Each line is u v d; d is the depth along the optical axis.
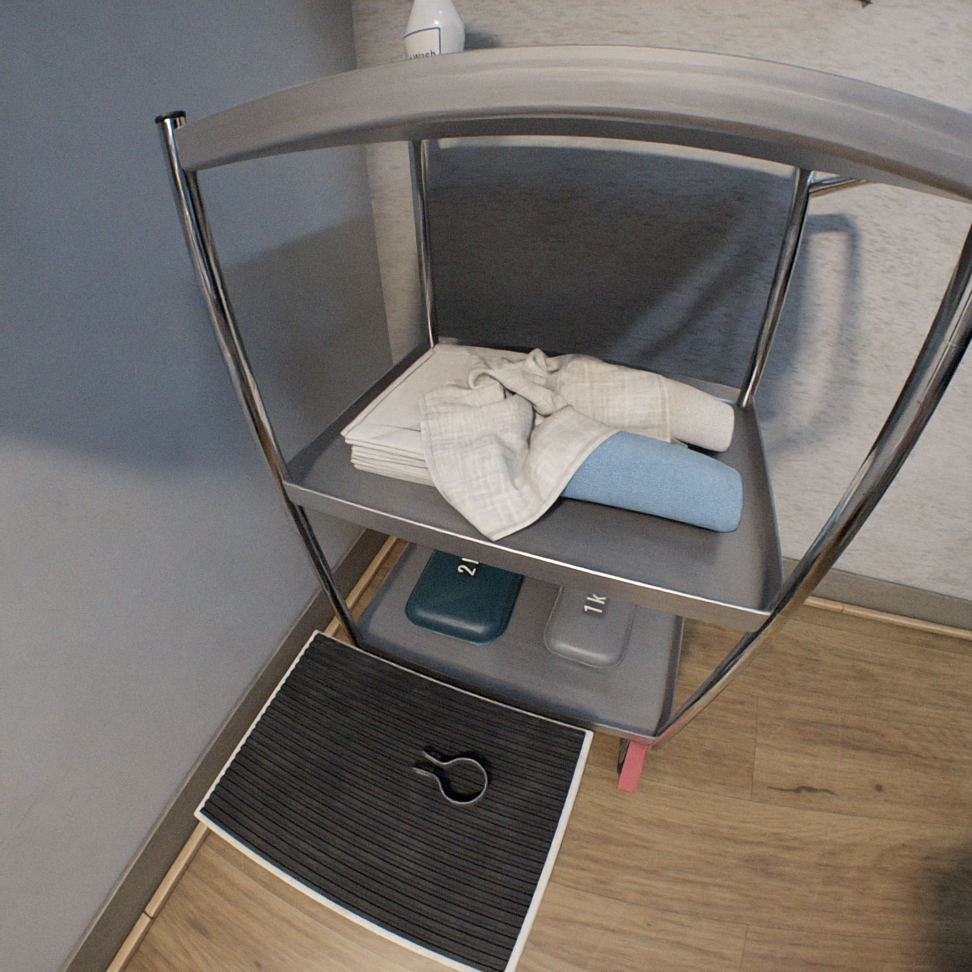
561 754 0.452
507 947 0.296
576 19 0.373
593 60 0.134
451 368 0.548
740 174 0.430
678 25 0.339
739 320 0.550
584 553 0.383
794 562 0.758
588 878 0.478
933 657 0.645
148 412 0.389
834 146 0.119
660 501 0.368
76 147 0.231
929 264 0.380
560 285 0.624
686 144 0.324
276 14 0.336
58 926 0.267
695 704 0.415
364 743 0.465
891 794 0.478
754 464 0.463
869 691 0.627
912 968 0.278
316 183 0.513
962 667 0.611
